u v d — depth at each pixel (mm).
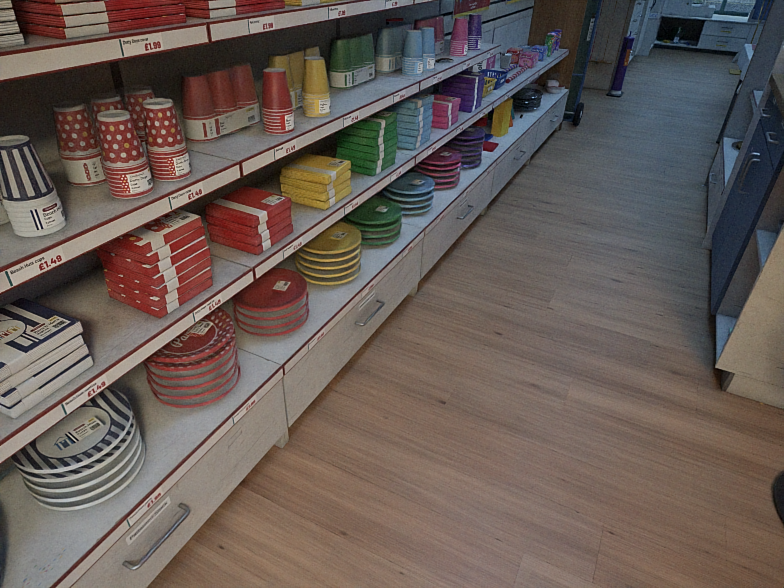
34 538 1071
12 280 834
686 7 8294
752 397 1956
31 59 808
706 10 8202
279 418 1598
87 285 1287
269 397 1512
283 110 1361
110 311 1203
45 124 1153
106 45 907
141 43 964
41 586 994
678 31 8423
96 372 1038
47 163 1174
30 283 1220
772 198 1938
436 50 2376
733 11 8642
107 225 958
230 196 1484
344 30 2052
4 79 783
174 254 1161
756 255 2052
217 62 1533
